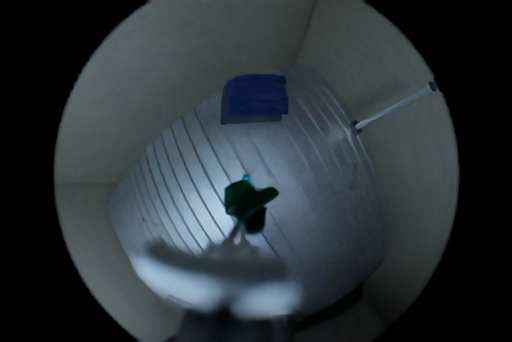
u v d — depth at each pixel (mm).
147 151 373
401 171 400
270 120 367
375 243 357
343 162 372
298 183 372
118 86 218
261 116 360
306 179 369
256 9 215
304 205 366
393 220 531
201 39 316
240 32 362
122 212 362
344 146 374
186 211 365
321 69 621
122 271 373
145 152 378
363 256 355
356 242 359
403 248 370
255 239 362
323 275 354
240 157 384
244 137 374
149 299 410
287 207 366
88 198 335
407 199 373
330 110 388
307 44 519
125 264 458
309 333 878
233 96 329
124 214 362
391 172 495
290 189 368
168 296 337
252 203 258
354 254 357
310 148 373
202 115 378
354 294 1106
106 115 267
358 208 365
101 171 482
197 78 577
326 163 371
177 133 375
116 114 334
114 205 363
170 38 212
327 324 915
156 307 394
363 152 373
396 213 494
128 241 356
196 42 320
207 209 370
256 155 372
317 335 724
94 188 444
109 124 329
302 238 362
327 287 350
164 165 371
